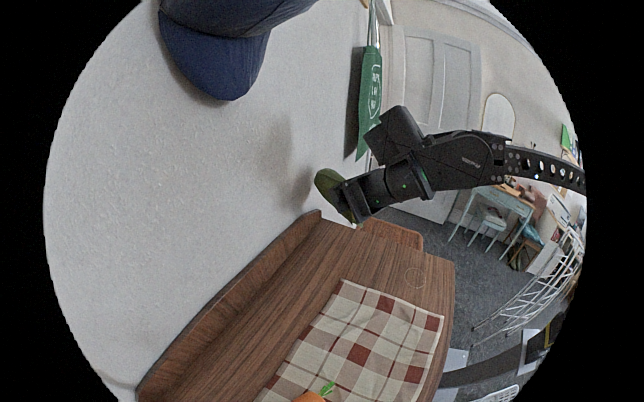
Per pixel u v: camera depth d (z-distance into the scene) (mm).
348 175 655
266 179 265
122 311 74
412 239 736
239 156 203
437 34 583
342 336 234
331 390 146
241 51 110
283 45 175
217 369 165
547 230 497
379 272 338
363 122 467
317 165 405
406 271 332
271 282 324
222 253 222
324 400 130
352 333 237
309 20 179
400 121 158
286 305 285
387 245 399
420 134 166
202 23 51
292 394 149
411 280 312
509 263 928
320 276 337
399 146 174
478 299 826
